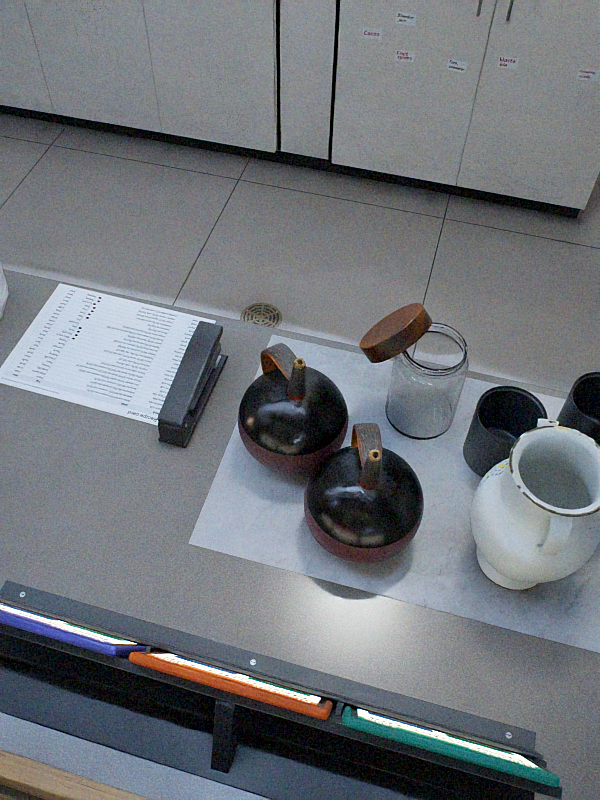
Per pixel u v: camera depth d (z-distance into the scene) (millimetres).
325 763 805
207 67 2585
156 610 908
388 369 1137
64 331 1174
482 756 678
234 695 733
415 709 839
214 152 2958
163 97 2732
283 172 2887
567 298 2501
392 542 876
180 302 2467
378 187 2839
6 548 954
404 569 943
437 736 729
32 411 1083
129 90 2748
